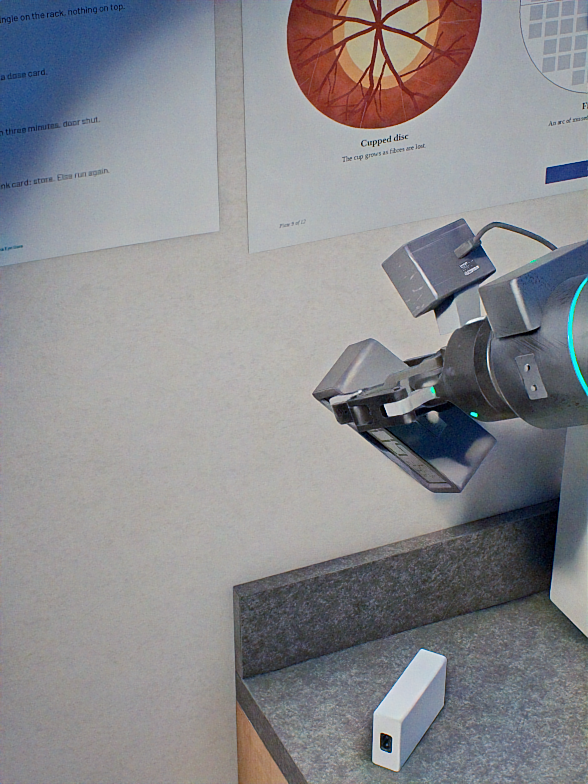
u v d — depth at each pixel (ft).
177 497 4.331
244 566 4.553
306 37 3.835
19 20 3.507
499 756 4.374
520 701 4.584
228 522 4.450
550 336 3.124
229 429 4.298
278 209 4.033
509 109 4.196
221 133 3.863
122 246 3.892
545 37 4.136
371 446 4.547
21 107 3.605
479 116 4.165
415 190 4.188
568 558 4.788
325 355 4.321
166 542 4.388
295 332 4.241
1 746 4.478
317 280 4.192
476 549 4.844
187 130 3.815
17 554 4.190
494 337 3.260
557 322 3.116
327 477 4.530
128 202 3.837
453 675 4.693
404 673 4.406
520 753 4.385
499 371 3.244
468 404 3.415
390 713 4.254
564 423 3.249
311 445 4.449
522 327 3.153
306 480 4.501
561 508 4.765
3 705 4.410
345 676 4.691
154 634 4.527
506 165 4.278
